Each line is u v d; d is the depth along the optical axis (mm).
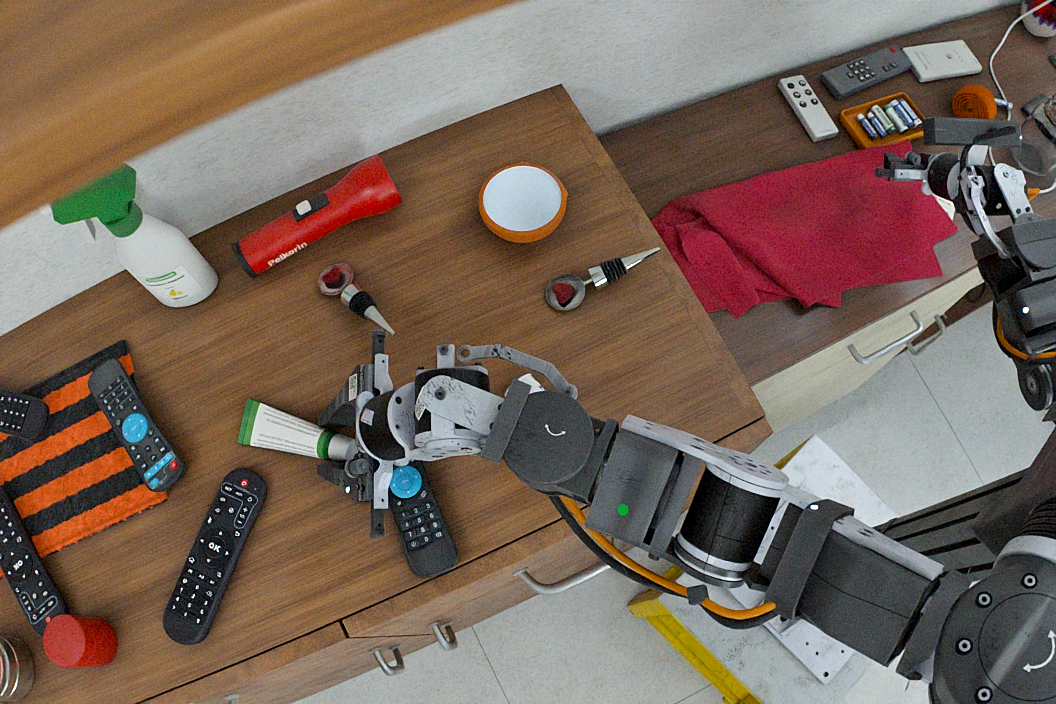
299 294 748
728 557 483
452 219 781
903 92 1015
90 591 632
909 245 915
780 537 482
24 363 716
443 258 764
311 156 761
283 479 680
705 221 917
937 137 725
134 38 105
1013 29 1086
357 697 1418
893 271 902
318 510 670
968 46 1061
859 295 891
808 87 990
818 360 955
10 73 103
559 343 733
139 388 708
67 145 105
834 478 1119
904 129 967
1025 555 381
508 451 493
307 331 733
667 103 989
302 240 735
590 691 1434
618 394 715
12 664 566
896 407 1657
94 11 108
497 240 772
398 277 756
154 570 644
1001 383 1682
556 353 729
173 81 107
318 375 717
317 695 1416
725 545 481
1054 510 394
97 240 695
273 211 783
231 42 106
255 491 661
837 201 936
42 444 679
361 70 686
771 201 933
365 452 609
